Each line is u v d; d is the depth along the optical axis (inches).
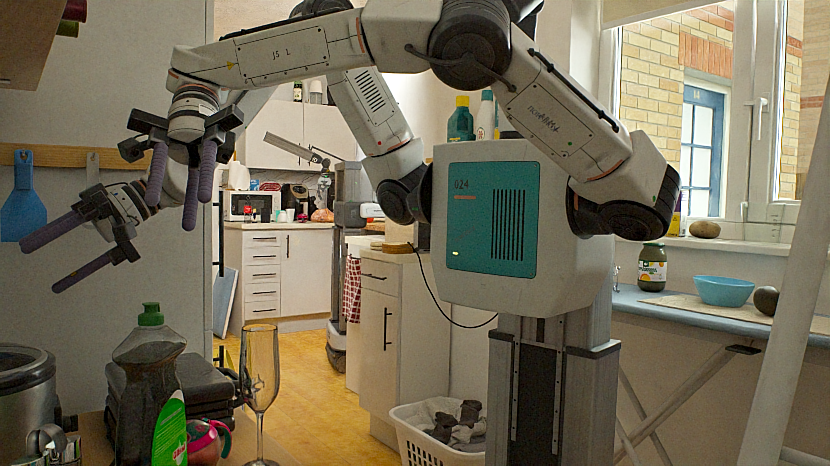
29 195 40.19
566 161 33.52
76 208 37.24
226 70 32.24
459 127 99.32
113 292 44.83
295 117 200.20
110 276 44.64
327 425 118.14
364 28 29.55
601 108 33.25
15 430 30.58
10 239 39.78
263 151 194.70
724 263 67.20
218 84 32.63
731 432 66.71
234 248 188.83
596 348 45.21
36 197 40.44
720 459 67.77
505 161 39.82
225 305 184.52
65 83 41.99
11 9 21.13
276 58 31.39
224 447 36.16
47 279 42.22
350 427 117.46
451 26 28.32
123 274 45.16
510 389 49.30
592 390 44.60
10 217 39.66
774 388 9.92
